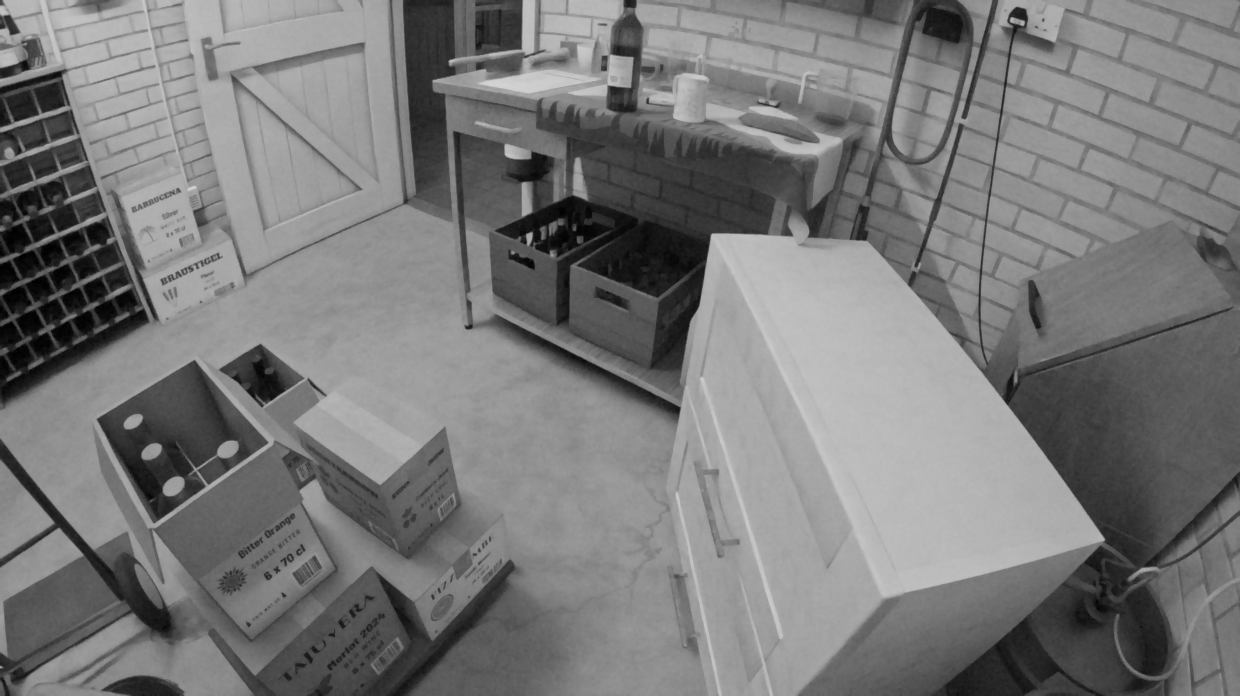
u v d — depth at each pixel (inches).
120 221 73.02
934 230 58.51
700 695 42.85
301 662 28.84
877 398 28.84
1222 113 34.56
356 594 32.00
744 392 36.94
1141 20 35.67
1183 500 34.61
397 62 99.00
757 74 61.90
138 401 26.39
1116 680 30.81
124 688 28.76
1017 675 34.09
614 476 62.00
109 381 65.29
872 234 63.38
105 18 58.17
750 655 33.55
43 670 34.18
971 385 30.25
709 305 43.93
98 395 62.81
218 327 77.45
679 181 75.47
